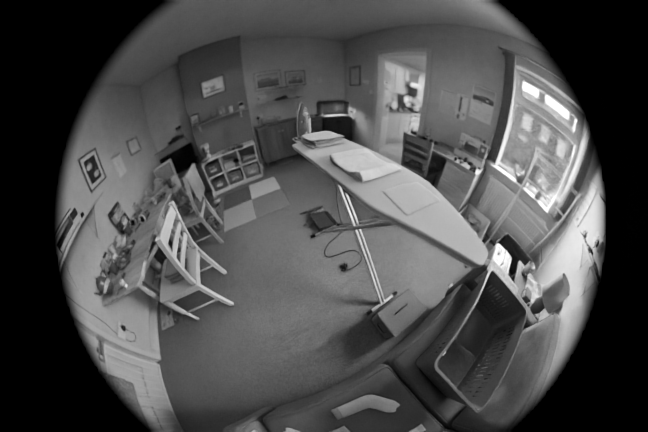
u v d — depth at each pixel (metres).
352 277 1.249
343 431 0.239
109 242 0.418
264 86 1.973
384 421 0.263
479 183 1.369
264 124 2.217
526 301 0.379
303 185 2.247
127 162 0.737
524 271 0.529
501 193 1.070
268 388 0.611
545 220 0.583
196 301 1.014
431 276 1.186
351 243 1.497
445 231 0.401
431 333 0.546
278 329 0.946
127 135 0.629
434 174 1.615
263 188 2.244
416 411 0.267
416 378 0.401
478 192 1.423
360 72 2.106
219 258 1.375
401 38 1.079
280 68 1.864
